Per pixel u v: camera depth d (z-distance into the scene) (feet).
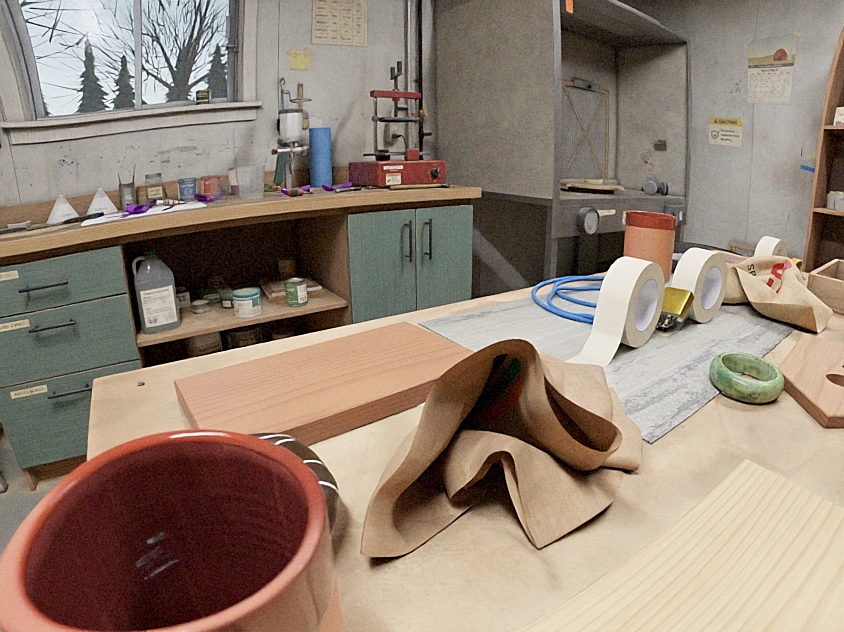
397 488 0.724
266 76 6.639
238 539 0.492
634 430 0.976
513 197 7.246
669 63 8.299
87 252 4.255
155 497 0.441
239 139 6.719
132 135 5.788
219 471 0.462
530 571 0.680
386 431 1.084
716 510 0.680
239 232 7.046
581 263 11.555
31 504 4.214
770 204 7.945
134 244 6.172
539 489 0.741
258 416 1.014
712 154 8.828
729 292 1.906
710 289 1.777
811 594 0.494
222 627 0.242
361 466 0.956
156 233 4.705
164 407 1.149
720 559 0.575
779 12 6.818
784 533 0.599
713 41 7.999
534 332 1.659
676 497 0.815
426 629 0.579
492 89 7.103
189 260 6.716
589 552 0.708
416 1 7.562
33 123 4.855
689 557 0.592
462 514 0.818
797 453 0.885
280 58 6.663
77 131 5.278
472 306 1.957
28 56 4.982
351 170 7.031
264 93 6.710
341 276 6.341
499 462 0.897
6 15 4.719
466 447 0.832
